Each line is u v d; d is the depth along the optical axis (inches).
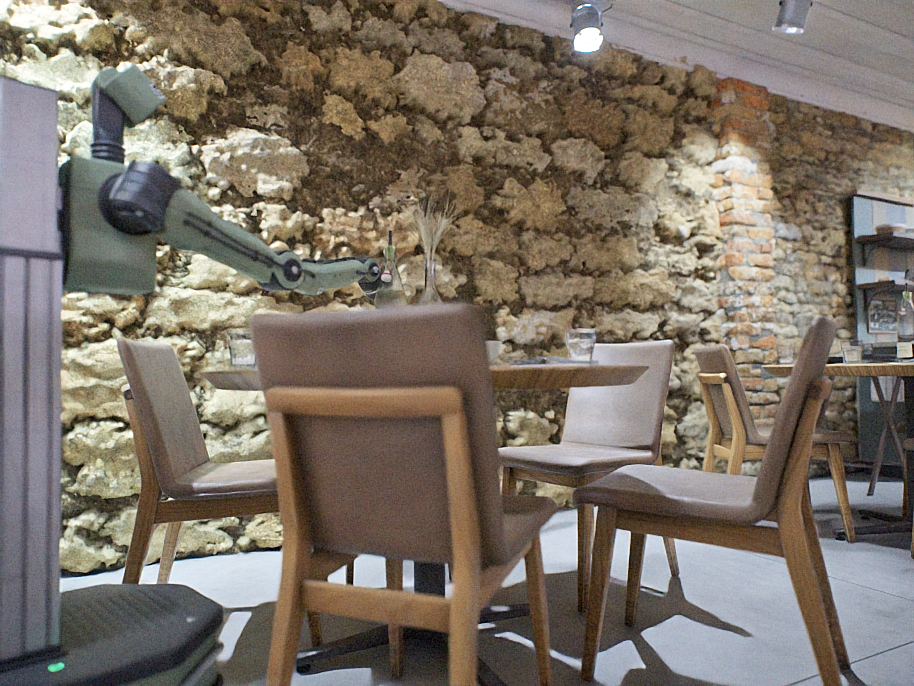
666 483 62.74
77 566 92.18
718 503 53.38
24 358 43.33
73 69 94.76
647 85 146.60
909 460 107.83
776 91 164.19
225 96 106.06
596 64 139.30
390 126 116.13
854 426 174.69
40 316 43.89
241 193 106.00
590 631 59.11
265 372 43.57
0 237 42.92
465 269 123.82
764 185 155.30
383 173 117.47
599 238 140.16
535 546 53.03
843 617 73.99
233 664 63.92
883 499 139.15
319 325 40.31
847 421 173.71
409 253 117.83
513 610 72.46
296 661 61.54
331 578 90.27
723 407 113.92
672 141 150.60
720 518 52.73
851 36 146.77
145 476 66.03
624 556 99.15
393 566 58.38
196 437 78.56
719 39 146.93
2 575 41.94
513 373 47.90
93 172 47.89
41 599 43.41
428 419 39.60
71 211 46.87
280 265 55.51
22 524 42.96
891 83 171.44
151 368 71.76
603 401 94.45
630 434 89.00
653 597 81.22
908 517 108.07
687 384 147.15
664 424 145.29
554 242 132.05
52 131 45.22
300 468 44.42
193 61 102.90
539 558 53.54
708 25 141.10
